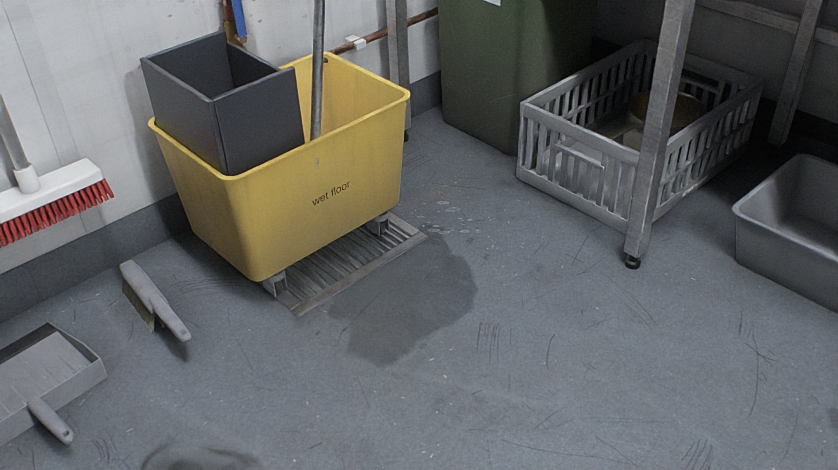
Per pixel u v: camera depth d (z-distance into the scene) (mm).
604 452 1229
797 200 1676
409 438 1260
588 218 1698
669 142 1559
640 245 1519
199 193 1411
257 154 1317
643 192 1449
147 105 1510
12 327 1483
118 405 1329
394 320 1470
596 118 1952
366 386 1347
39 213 1389
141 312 1494
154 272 1597
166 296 1539
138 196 1585
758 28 1825
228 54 1441
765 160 1855
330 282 1554
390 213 1726
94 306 1522
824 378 1334
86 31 1366
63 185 1379
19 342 1449
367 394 1333
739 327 1432
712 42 1926
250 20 1585
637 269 1564
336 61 1609
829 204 1632
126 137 1509
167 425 1293
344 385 1350
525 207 1735
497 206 1741
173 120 1342
